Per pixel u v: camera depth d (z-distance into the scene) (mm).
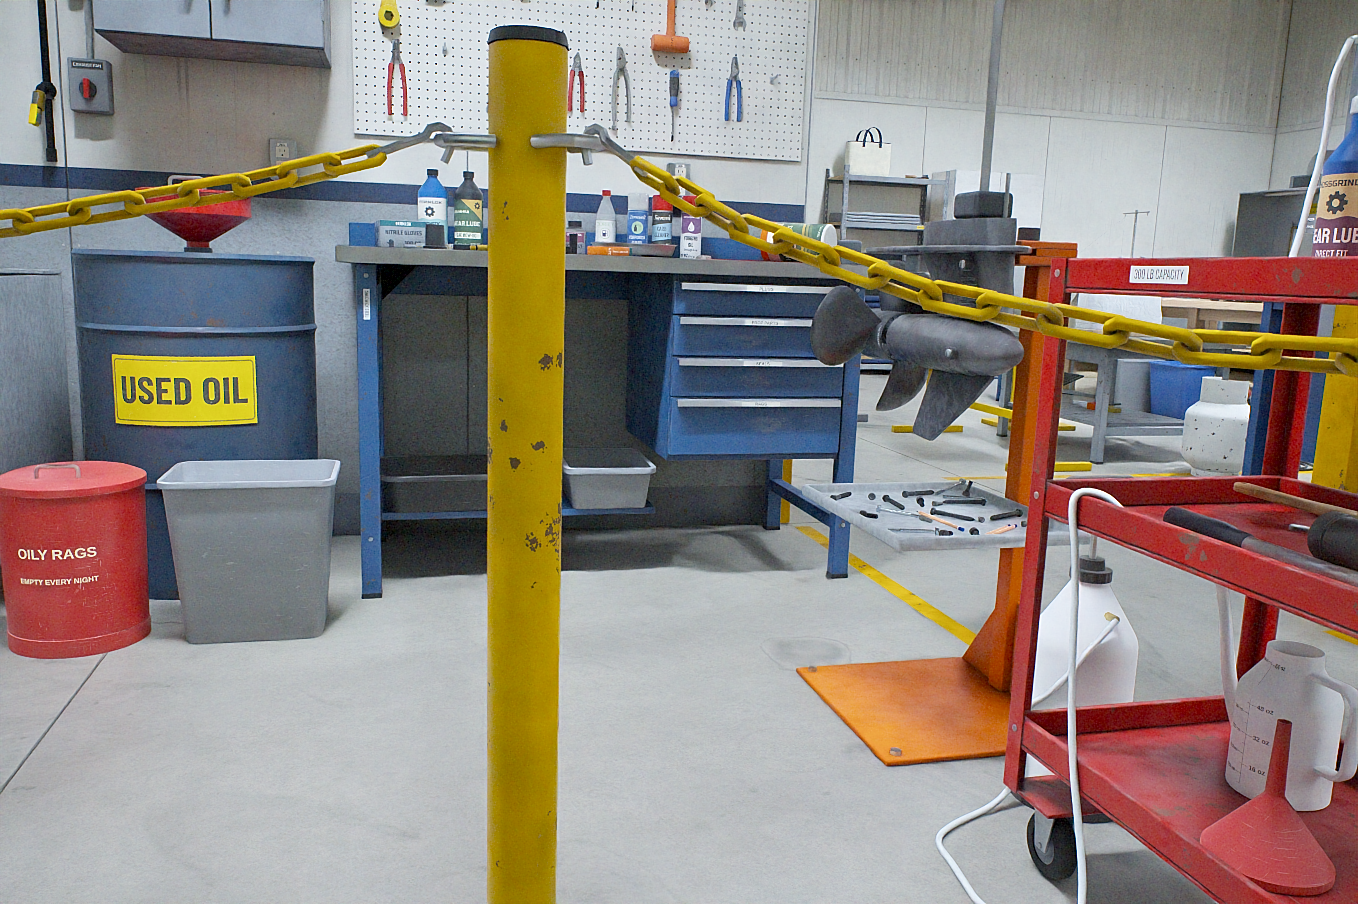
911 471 4809
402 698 2114
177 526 2293
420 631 2503
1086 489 1391
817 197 9562
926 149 9741
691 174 3419
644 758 1889
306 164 633
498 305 669
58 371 2941
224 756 1843
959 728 2032
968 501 2183
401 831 1620
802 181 3516
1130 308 5257
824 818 1701
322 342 3228
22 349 2667
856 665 2345
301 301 2779
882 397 2355
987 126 1949
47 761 1804
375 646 2395
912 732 2007
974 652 2356
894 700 2157
